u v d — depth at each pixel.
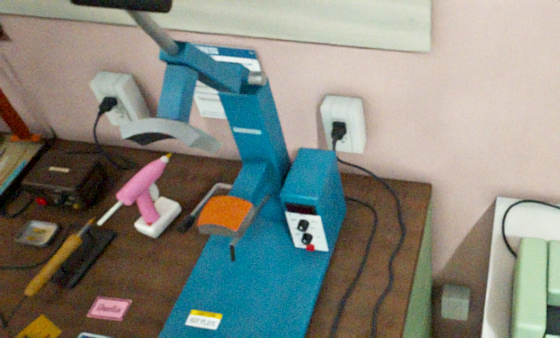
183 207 1.297
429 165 1.299
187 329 1.069
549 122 1.147
